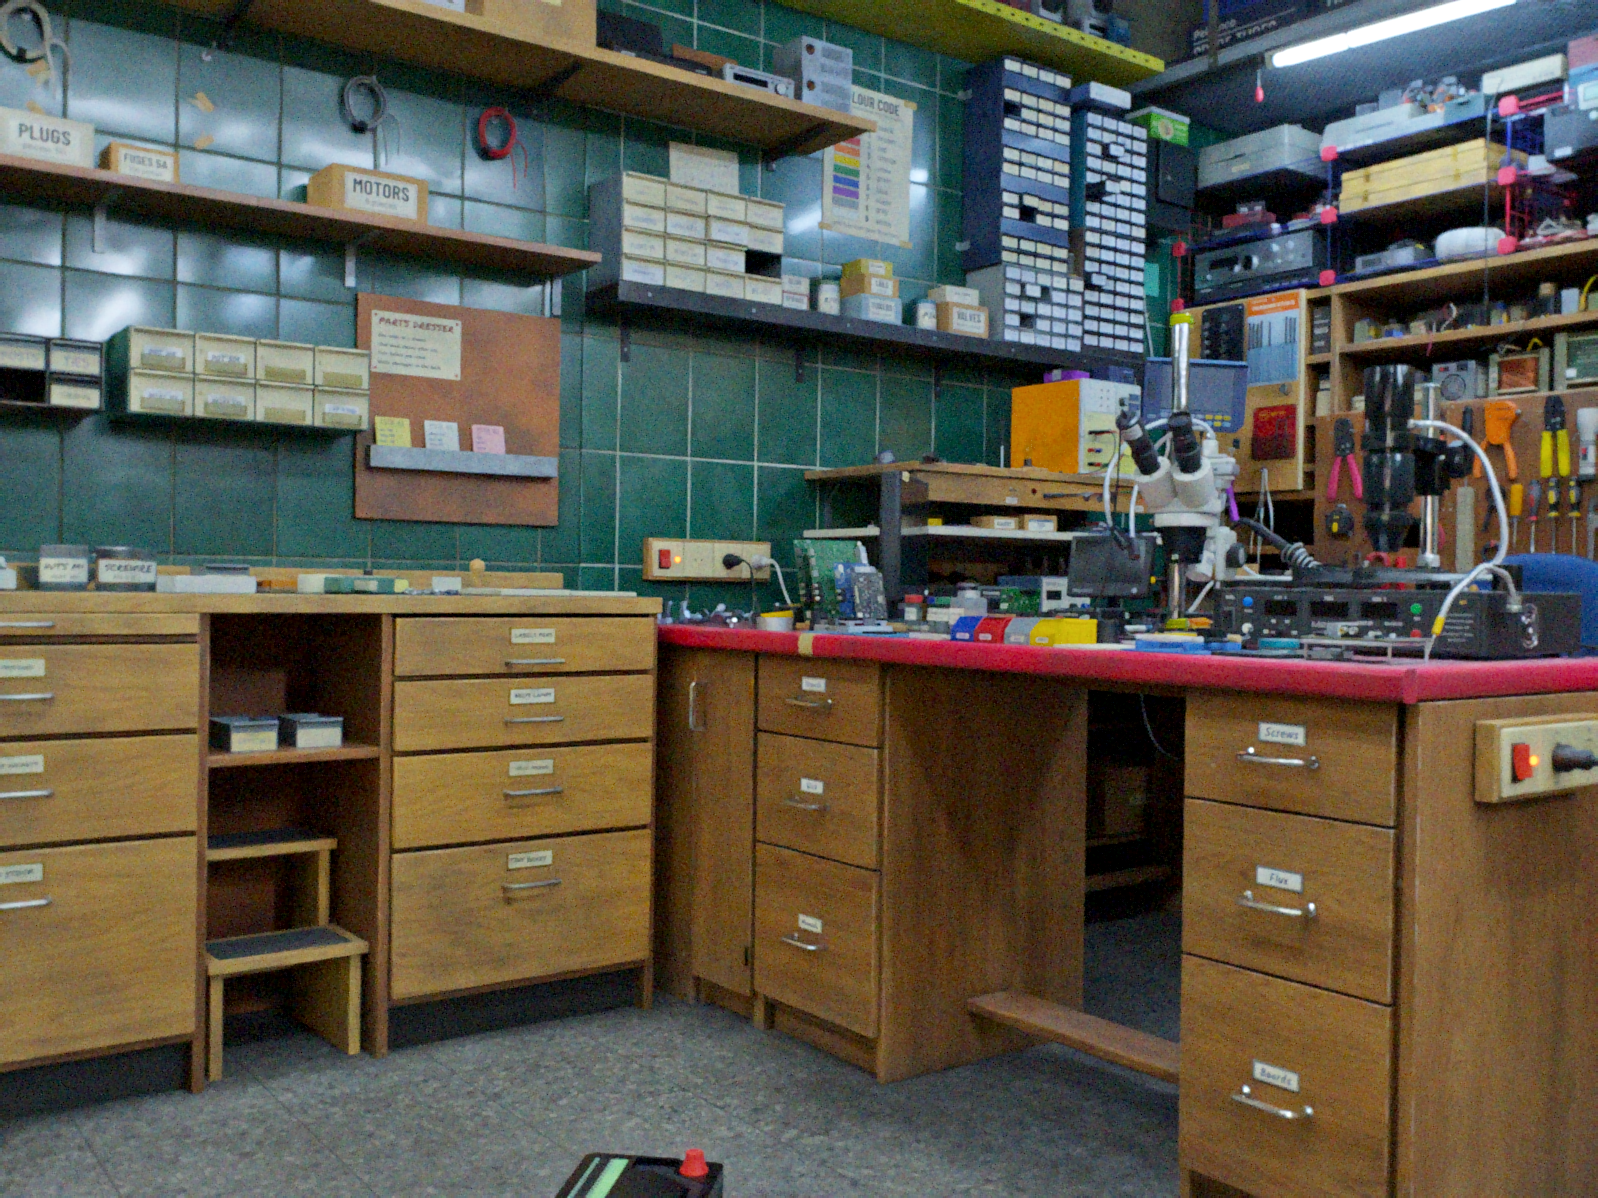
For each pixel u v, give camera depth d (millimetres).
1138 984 3277
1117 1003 3123
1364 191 4112
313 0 2828
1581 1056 2013
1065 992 2866
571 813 2892
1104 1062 2730
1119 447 2329
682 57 3549
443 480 3196
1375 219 4220
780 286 3552
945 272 4085
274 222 2898
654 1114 2427
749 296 3497
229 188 2933
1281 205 4730
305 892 2900
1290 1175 1891
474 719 2766
